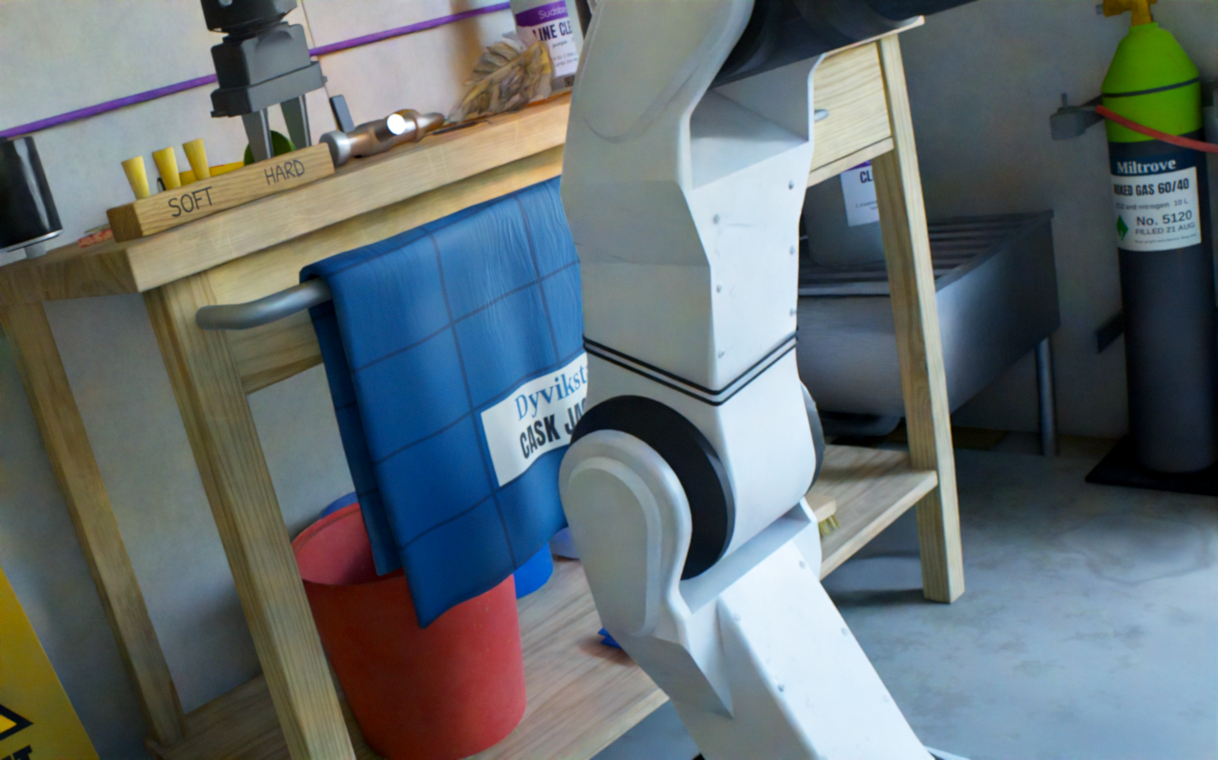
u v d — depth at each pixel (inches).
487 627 44.35
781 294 27.40
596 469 28.61
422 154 35.93
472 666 44.39
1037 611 55.55
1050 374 69.45
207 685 58.39
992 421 78.24
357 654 44.99
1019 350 65.27
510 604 45.68
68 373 52.99
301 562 49.40
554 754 44.19
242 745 52.57
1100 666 49.42
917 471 57.74
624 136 24.34
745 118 27.25
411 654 43.85
